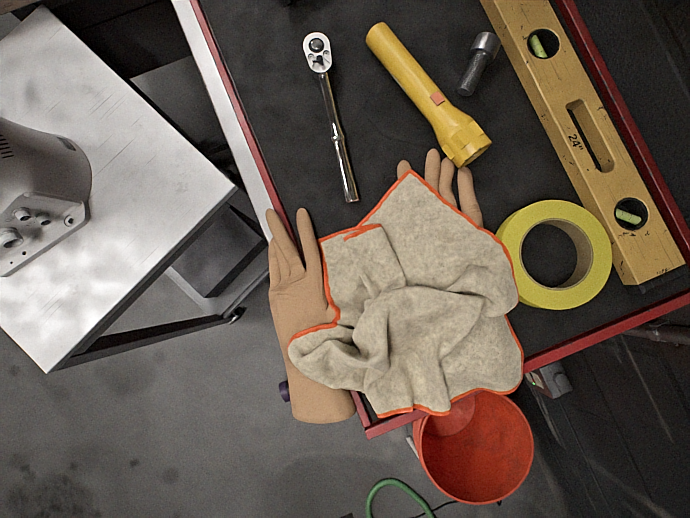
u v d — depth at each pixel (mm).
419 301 345
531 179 415
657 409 577
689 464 558
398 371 387
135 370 1313
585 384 759
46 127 520
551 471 1192
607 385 683
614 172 391
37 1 523
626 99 417
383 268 377
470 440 1210
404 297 344
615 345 613
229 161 1384
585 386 762
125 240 505
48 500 1271
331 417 368
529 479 1282
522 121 421
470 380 363
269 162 416
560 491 1187
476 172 415
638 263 383
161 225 507
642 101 400
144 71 848
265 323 1329
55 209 480
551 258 406
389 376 387
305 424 1297
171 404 1302
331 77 425
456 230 368
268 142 418
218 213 540
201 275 1023
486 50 398
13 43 531
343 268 378
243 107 426
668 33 349
